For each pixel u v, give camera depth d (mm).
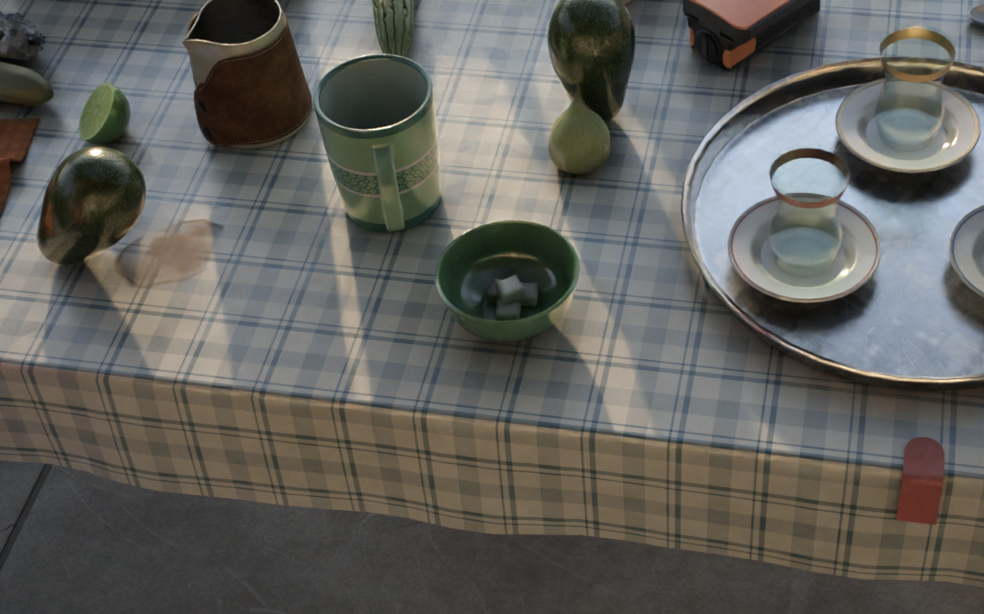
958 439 1086
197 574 1957
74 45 1447
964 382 1093
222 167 1323
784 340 1129
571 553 1938
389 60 1230
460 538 1964
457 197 1279
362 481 1200
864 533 1115
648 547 1936
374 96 1254
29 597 1952
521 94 1358
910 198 1238
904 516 1090
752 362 1144
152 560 1975
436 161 1238
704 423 1111
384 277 1226
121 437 1219
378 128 1174
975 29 1372
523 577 1920
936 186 1245
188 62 1419
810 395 1120
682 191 1233
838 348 1143
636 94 1347
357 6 1456
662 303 1188
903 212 1228
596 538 1950
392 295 1213
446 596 1910
